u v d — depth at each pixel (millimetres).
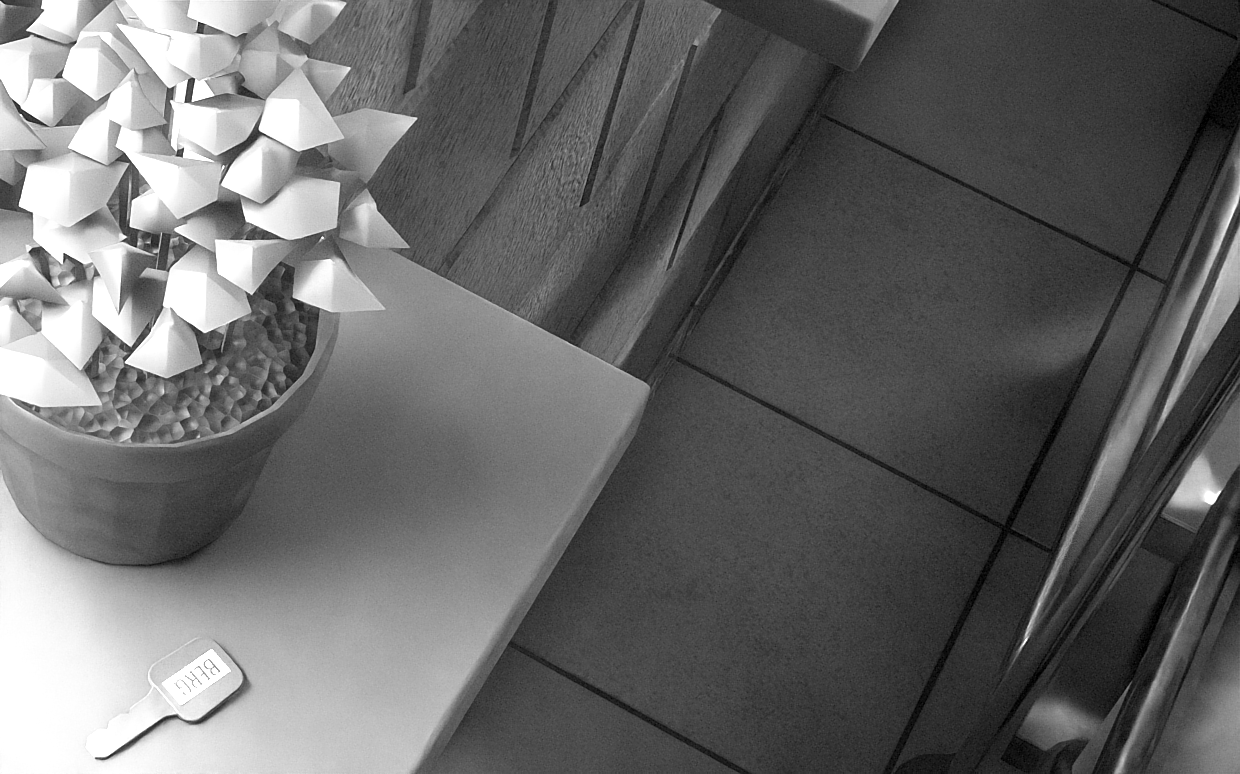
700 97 1716
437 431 915
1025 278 2345
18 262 744
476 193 1217
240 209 750
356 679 857
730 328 2284
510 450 913
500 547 890
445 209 1173
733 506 2180
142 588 869
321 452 905
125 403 808
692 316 2220
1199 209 2070
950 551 2174
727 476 2196
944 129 2436
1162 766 1205
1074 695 1809
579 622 2104
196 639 857
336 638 865
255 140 750
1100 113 2466
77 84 754
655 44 1465
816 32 1061
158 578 871
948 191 2394
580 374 934
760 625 2117
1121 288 2351
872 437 2232
